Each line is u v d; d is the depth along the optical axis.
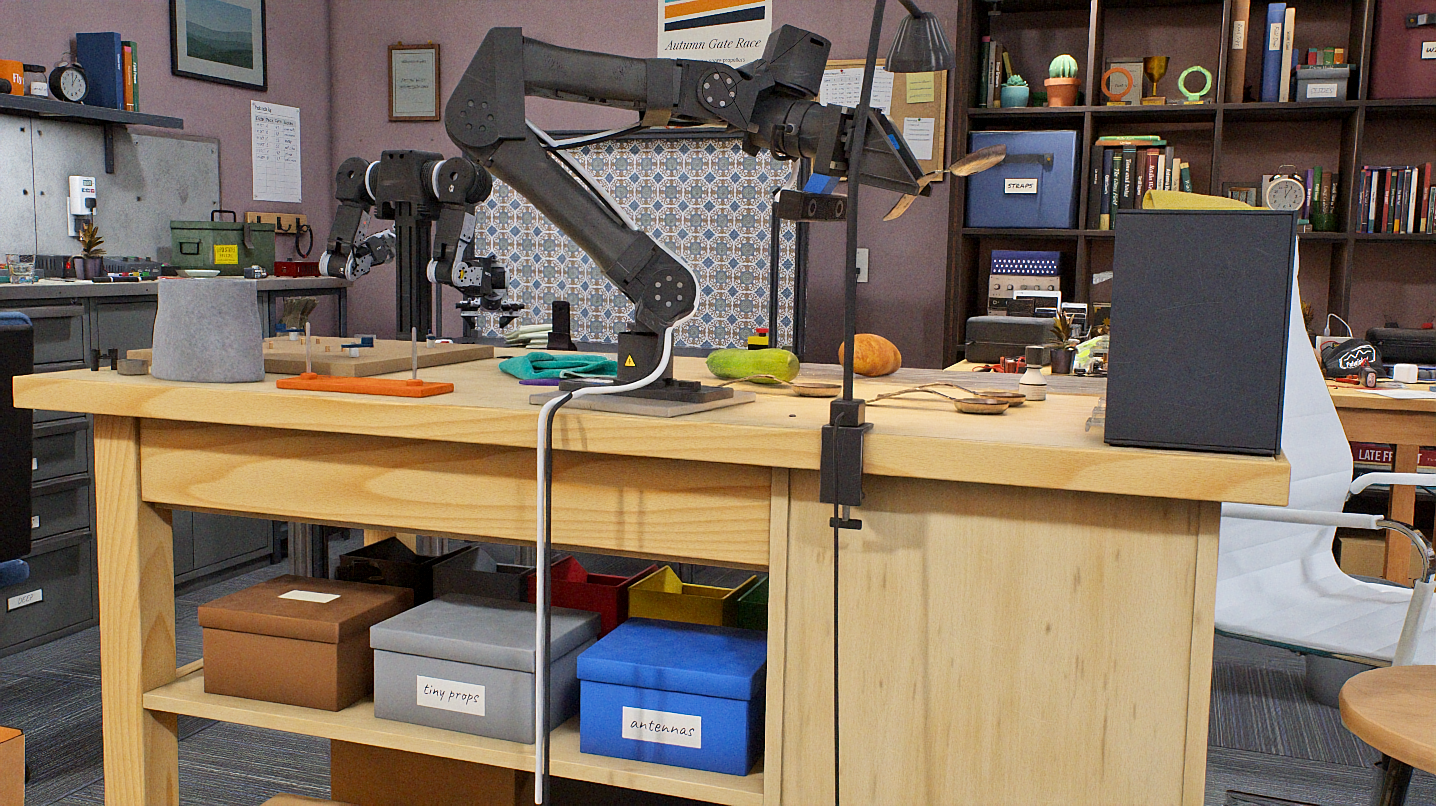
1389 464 3.625
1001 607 1.245
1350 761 2.706
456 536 1.470
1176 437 1.148
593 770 1.410
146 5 4.175
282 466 1.513
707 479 1.337
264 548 4.076
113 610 1.608
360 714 1.551
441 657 1.493
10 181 3.723
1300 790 2.553
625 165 4.174
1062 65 3.803
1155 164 3.764
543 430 1.302
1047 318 3.544
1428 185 3.534
